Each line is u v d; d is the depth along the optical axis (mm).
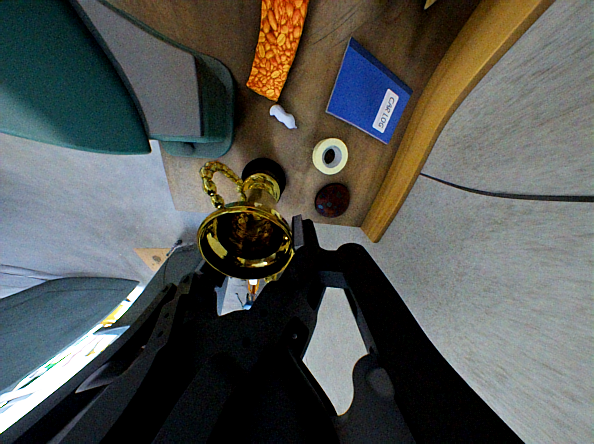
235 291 1935
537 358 92
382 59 136
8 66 62
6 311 1139
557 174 89
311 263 53
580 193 85
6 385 901
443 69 139
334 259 56
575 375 86
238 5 105
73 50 68
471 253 118
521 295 94
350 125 186
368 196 269
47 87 66
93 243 1114
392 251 238
